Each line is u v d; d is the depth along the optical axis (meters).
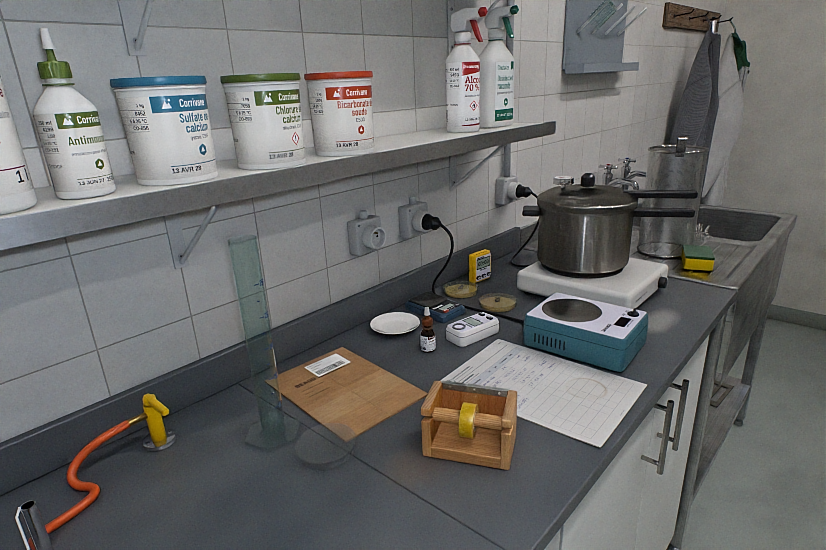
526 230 1.674
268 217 0.973
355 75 0.814
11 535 0.658
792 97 2.747
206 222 0.754
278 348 1.028
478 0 1.289
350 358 1.037
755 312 1.644
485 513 0.658
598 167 2.024
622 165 2.200
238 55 0.865
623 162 2.062
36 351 0.737
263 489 0.715
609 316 1.013
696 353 1.264
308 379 0.970
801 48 2.666
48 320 0.740
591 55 1.763
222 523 0.662
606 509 0.954
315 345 1.100
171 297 0.866
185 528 0.657
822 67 2.633
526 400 0.880
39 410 0.755
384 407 0.876
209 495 0.708
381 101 1.121
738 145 2.969
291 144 0.757
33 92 0.674
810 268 2.911
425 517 0.657
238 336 0.978
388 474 0.731
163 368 0.882
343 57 1.023
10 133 0.535
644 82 2.190
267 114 0.726
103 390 0.816
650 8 2.077
